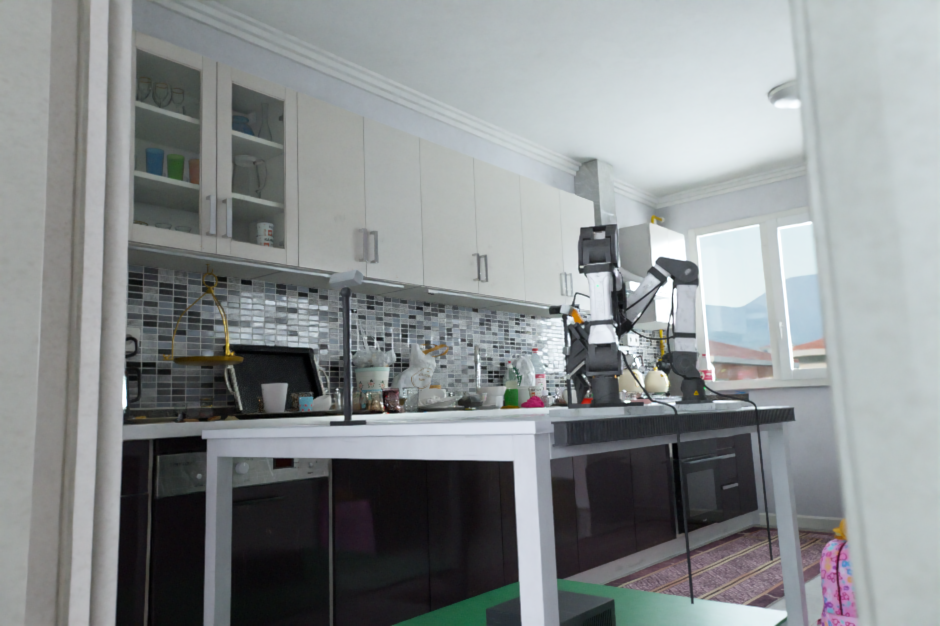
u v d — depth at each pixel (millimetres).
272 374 3012
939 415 241
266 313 3084
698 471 4611
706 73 3831
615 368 1710
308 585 2359
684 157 5118
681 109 4282
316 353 3258
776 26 3388
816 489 5169
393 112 3831
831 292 278
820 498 5148
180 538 2058
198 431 2098
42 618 784
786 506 2314
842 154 269
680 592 3510
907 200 252
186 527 2075
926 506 242
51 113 852
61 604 790
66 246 846
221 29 3068
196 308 2845
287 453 1748
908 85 255
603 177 5096
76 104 875
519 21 3240
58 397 820
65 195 852
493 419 1709
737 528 5198
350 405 1662
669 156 5084
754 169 5453
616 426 1451
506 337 4344
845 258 265
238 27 3112
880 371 254
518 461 1314
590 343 1728
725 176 5591
